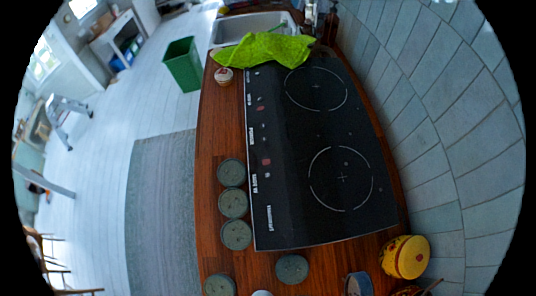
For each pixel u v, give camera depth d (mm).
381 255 360
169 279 1094
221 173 476
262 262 402
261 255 409
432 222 314
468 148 208
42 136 1646
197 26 2508
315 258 400
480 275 116
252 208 421
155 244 1210
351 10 506
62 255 1028
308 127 470
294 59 563
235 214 432
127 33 2264
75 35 1102
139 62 2230
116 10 1597
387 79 449
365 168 419
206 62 696
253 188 438
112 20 1528
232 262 403
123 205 1348
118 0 1557
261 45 573
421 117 343
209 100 605
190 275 1118
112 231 1241
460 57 176
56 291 375
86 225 1242
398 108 430
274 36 569
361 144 445
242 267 398
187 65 1483
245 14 891
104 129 1729
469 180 207
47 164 1596
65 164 1565
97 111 1886
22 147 980
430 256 298
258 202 421
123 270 1093
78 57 1306
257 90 546
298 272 370
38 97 1372
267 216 402
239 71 657
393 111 456
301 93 517
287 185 412
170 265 1144
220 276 370
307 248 411
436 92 275
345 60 674
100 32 1414
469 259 166
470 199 200
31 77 949
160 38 2488
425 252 278
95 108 1922
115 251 1162
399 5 277
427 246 283
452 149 255
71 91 1792
